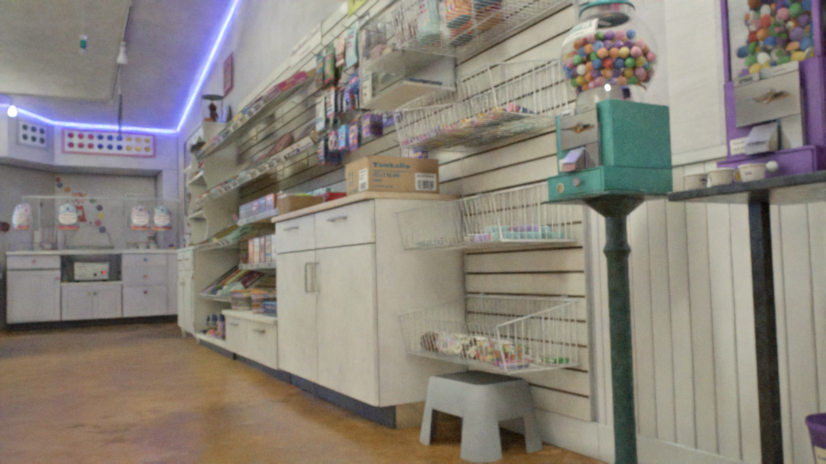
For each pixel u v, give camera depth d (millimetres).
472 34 2416
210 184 5804
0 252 7977
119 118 6728
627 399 1567
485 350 2080
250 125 4856
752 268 1302
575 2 2090
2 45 6379
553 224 2191
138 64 7024
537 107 2244
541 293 2226
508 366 1939
